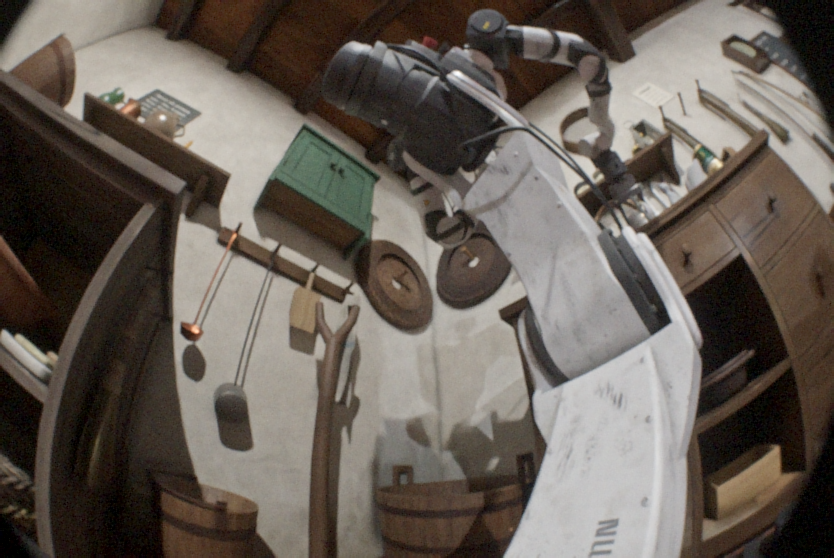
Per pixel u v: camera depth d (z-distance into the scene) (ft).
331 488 2.558
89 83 1.534
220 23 3.864
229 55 4.739
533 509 0.406
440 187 1.371
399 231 6.628
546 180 0.846
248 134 4.346
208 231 3.024
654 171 2.745
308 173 3.986
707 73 1.544
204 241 2.925
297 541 1.877
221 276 2.934
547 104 5.517
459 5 4.190
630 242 0.620
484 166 2.367
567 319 0.751
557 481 0.427
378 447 3.337
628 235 0.639
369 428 3.414
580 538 0.246
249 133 4.378
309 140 4.415
